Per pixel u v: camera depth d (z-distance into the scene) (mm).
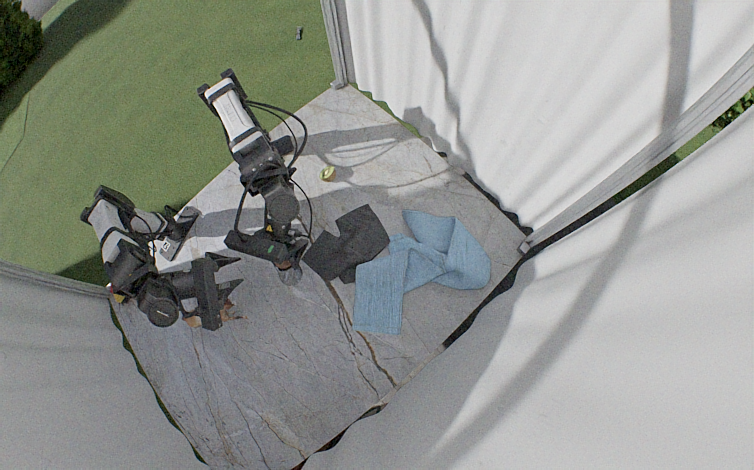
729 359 86
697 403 91
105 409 537
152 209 1827
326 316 843
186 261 900
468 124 750
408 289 844
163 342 823
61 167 2039
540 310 444
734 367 80
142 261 428
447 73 677
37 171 2074
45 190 1977
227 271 887
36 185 2014
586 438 150
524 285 697
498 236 894
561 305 383
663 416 108
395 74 838
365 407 767
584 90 425
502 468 194
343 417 759
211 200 960
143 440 579
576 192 631
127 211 561
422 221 876
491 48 505
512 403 280
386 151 987
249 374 797
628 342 194
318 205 939
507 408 279
